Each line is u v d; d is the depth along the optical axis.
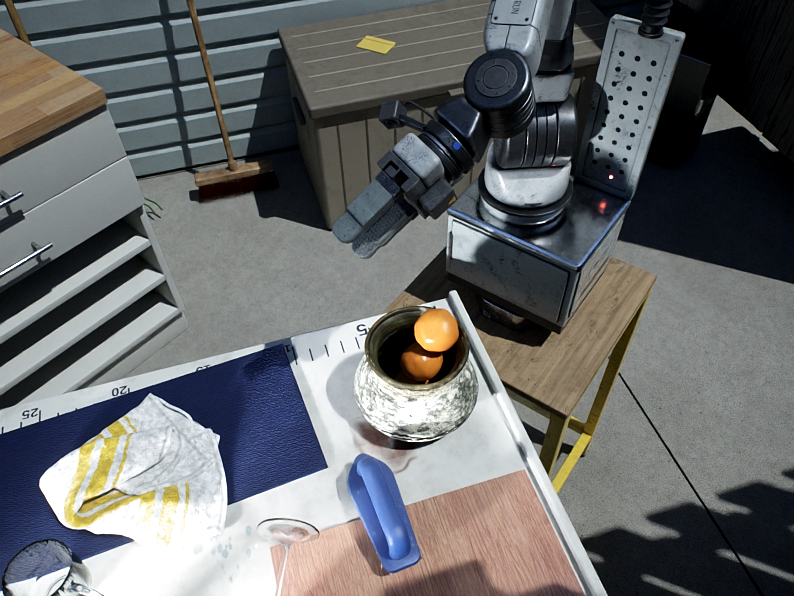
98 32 2.361
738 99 2.673
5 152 1.461
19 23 2.127
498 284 1.227
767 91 2.525
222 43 2.524
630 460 1.944
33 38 2.320
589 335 1.292
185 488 0.893
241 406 0.999
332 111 2.181
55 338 1.897
